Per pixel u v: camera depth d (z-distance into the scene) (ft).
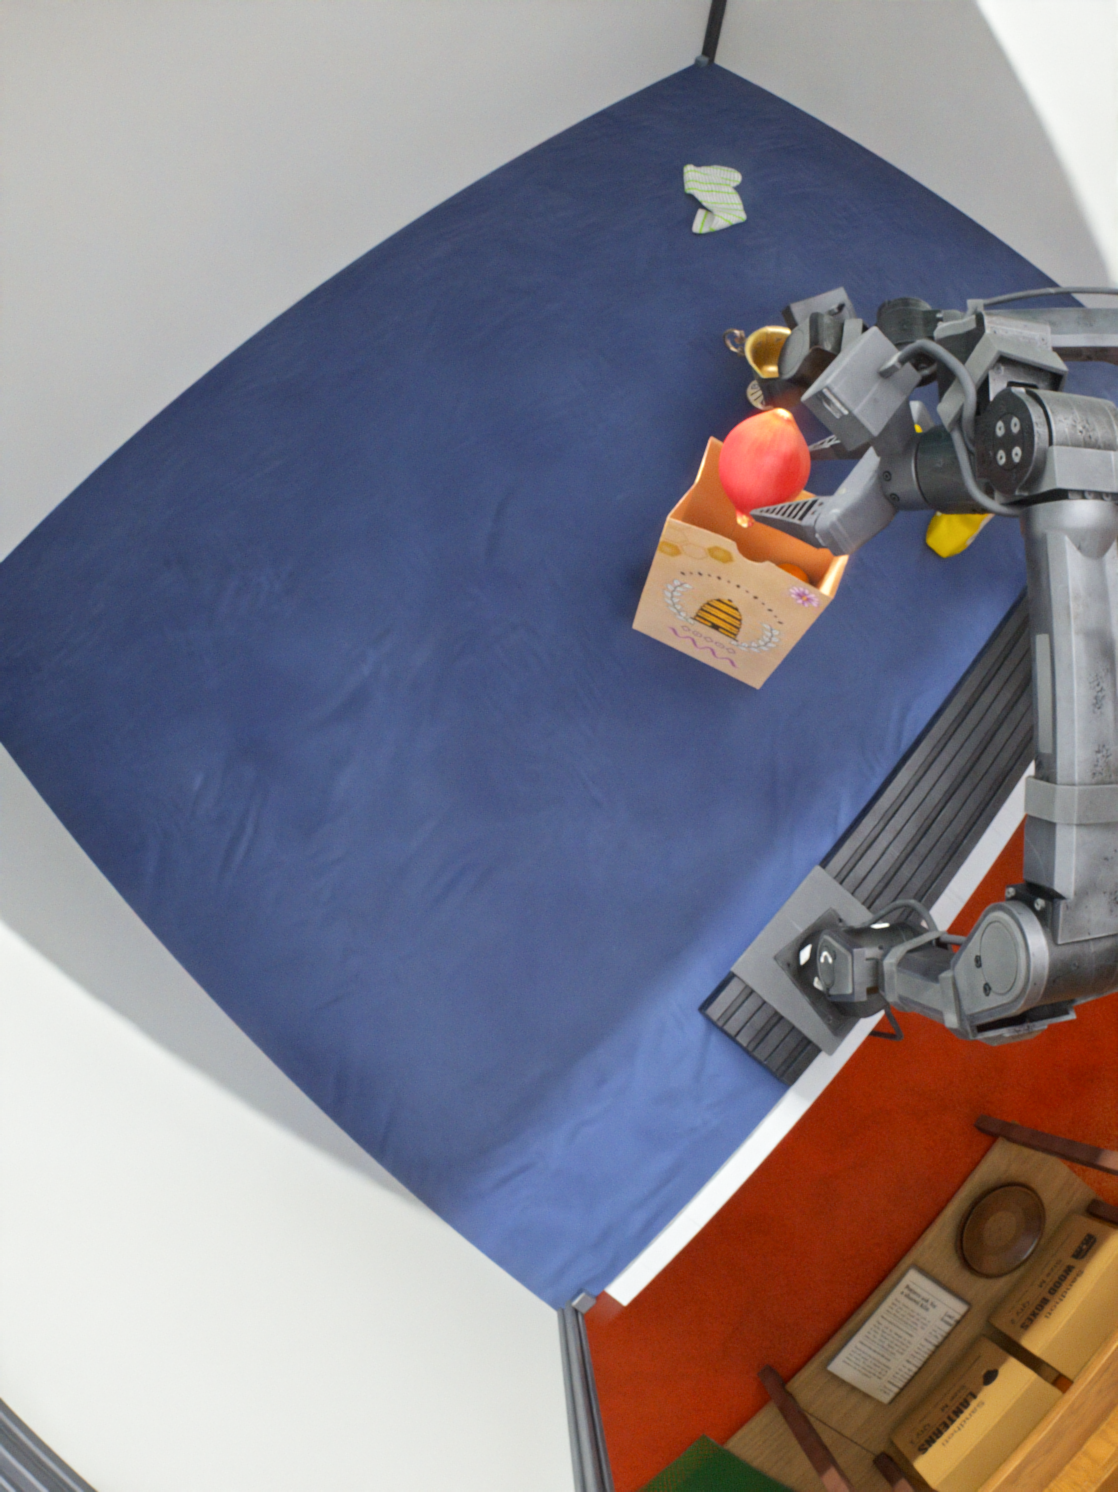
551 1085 2.693
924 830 2.856
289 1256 1.594
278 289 3.244
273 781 2.885
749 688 3.060
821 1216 5.245
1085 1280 4.237
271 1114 2.250
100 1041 1.750
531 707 2.999
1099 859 1.282
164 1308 1.101
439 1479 1.174
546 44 3.134
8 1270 0.882
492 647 3.044
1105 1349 2.750
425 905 2.814
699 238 3.603
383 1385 1.372
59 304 2.401
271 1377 1.143
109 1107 1.535
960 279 3.669
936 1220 4.937
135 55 1.856
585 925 2.828
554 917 2.829
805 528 1.821
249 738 2.916
